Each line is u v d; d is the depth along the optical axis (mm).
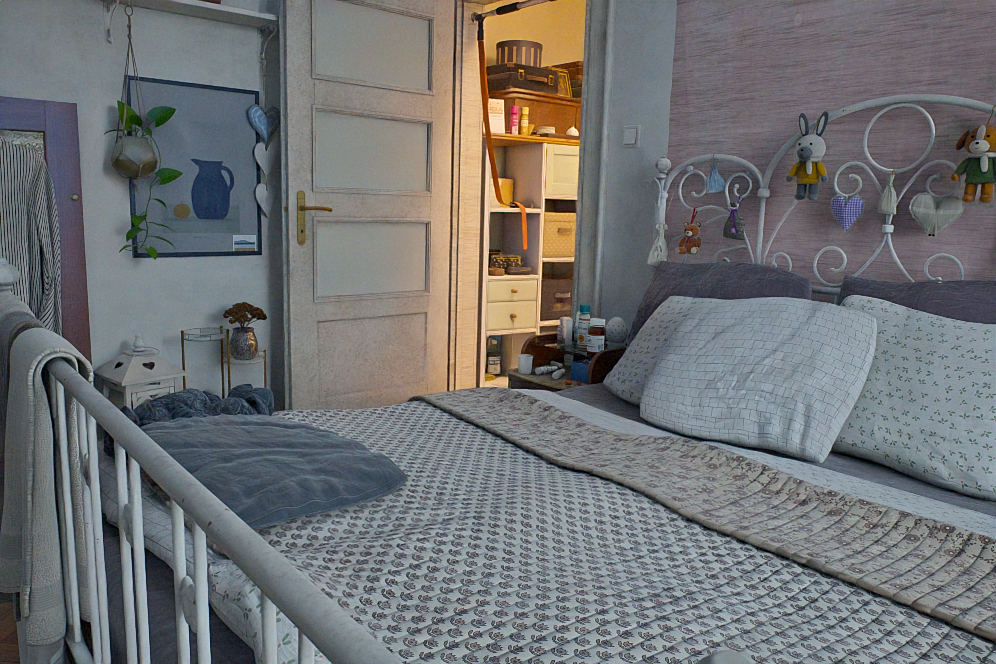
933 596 1069
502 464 1580
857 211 2190
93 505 929
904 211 2143
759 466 1509
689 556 1202
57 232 2678
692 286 2507
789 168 2401
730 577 1136
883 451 1740
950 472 1619
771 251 2473
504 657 861
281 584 467
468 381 3982
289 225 3177
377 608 953
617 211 2971
